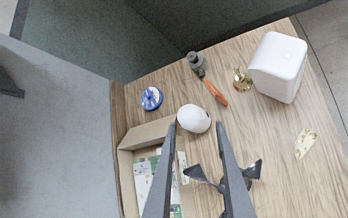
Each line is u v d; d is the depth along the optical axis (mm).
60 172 482
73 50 654
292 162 487
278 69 364
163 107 717
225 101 580
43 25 558
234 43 639
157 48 1286
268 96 554
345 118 1093
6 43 434
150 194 112
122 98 805
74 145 549
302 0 1244
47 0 590
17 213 362
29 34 508
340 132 1093
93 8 806
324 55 1224
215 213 551
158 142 666
